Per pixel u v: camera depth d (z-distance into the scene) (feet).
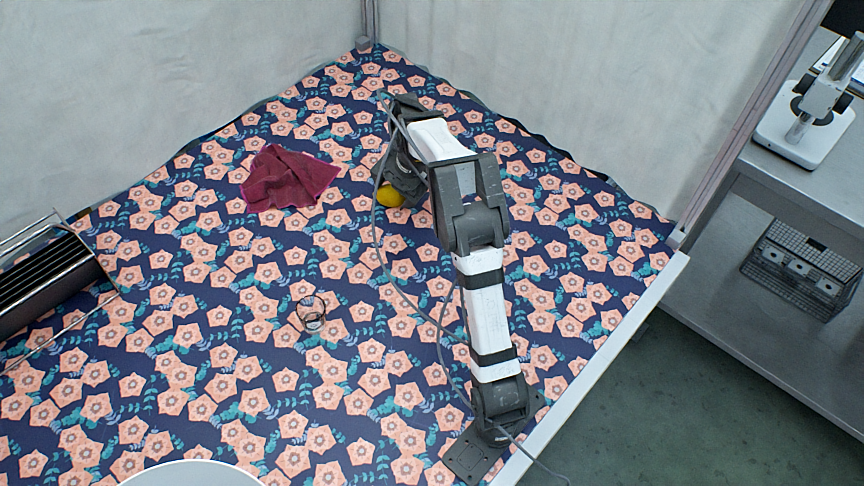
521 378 2.978
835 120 4.515
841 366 5.720
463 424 3.357
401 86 4.933
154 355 3.498
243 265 3.880
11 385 3.348
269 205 4.102
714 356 6.567
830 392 5.560
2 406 3.278
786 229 6.659
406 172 3.806
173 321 3.629
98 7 3.333
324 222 4.107
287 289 3.795
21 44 3.150
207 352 3.526
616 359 6.494
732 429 6.102
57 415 3.267
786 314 6.027
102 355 3.481
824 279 6.107
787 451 5.994
